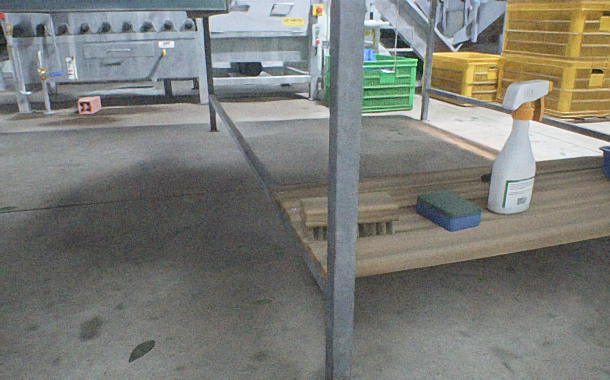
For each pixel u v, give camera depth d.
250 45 3.141
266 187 0.997
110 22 2.855
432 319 0.854
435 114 2.805
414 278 0.992
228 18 2.990
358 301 0.910
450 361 0.747
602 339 0.790
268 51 3.187
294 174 1.683
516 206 0.794
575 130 1.607
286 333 0.816
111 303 0.903
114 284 0.969
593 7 2.342
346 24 0.481
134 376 0.714
